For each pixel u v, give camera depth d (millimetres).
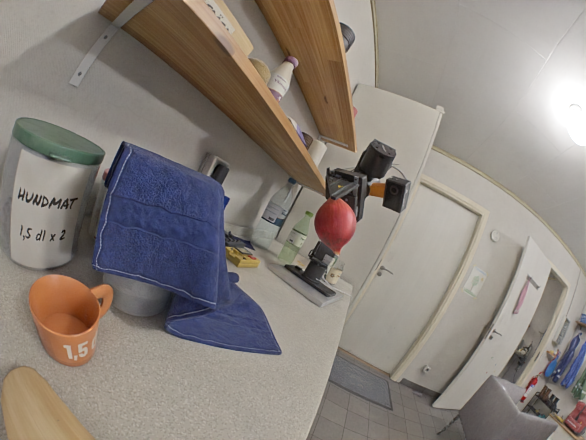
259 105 364
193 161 510
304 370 259
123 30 179
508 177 1415
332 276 806
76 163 139
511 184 1453
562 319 896
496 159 1368
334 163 1172
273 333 313
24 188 83
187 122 433
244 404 161
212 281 184
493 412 527
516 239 1486
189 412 122
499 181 1586
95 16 104
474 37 558
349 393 1358
